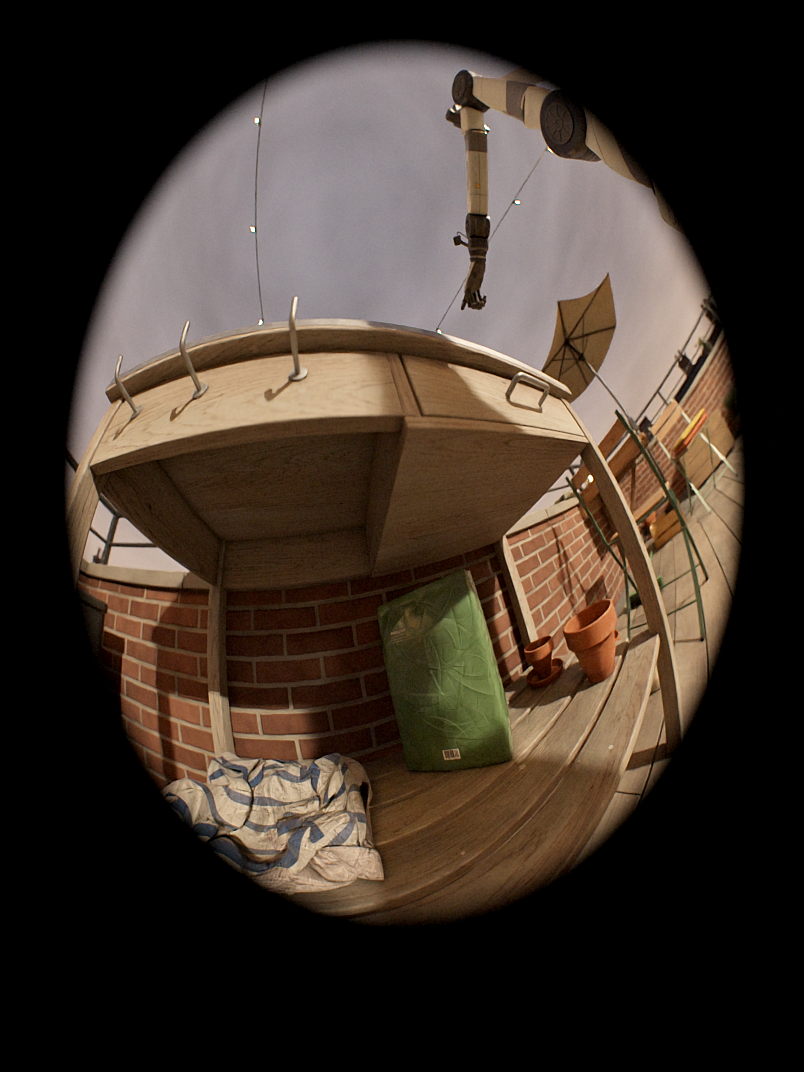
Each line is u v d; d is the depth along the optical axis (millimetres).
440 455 239
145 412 111
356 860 65
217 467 289
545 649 390
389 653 383
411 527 367
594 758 92
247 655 381
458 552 629
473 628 321
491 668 282
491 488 351
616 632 408
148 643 221
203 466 271
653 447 1259
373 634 523
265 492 385
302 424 171
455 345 284
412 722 304
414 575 642
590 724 150
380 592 589
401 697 335
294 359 178
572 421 376
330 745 337
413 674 341
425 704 306
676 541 601
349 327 228
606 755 81
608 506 315
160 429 112
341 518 550
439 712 288
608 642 221
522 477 362
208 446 141
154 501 193
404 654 367
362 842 92
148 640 225
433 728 281
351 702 413
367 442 381
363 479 457
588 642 245
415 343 267
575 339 1927
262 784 148
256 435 159
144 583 281
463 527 458
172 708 183
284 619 470
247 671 360
